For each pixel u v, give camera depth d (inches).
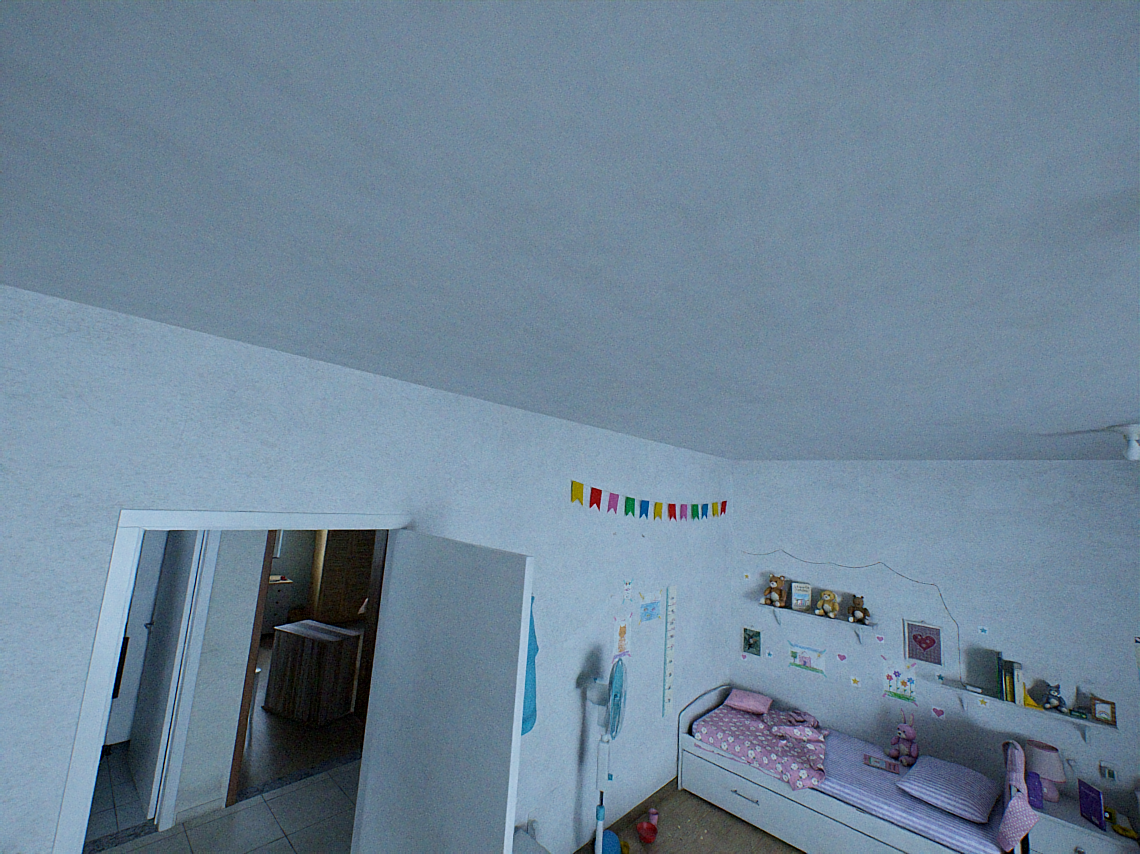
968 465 143.28
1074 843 108.43
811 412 91.20
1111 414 76.80
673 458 159.05
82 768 55.76
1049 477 131.18
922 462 151.06
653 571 146.96
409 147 27.23
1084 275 35.81
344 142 27.19
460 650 66.97
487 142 26.41
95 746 56.63
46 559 54.76
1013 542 134.12
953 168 25.93
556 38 20.13
